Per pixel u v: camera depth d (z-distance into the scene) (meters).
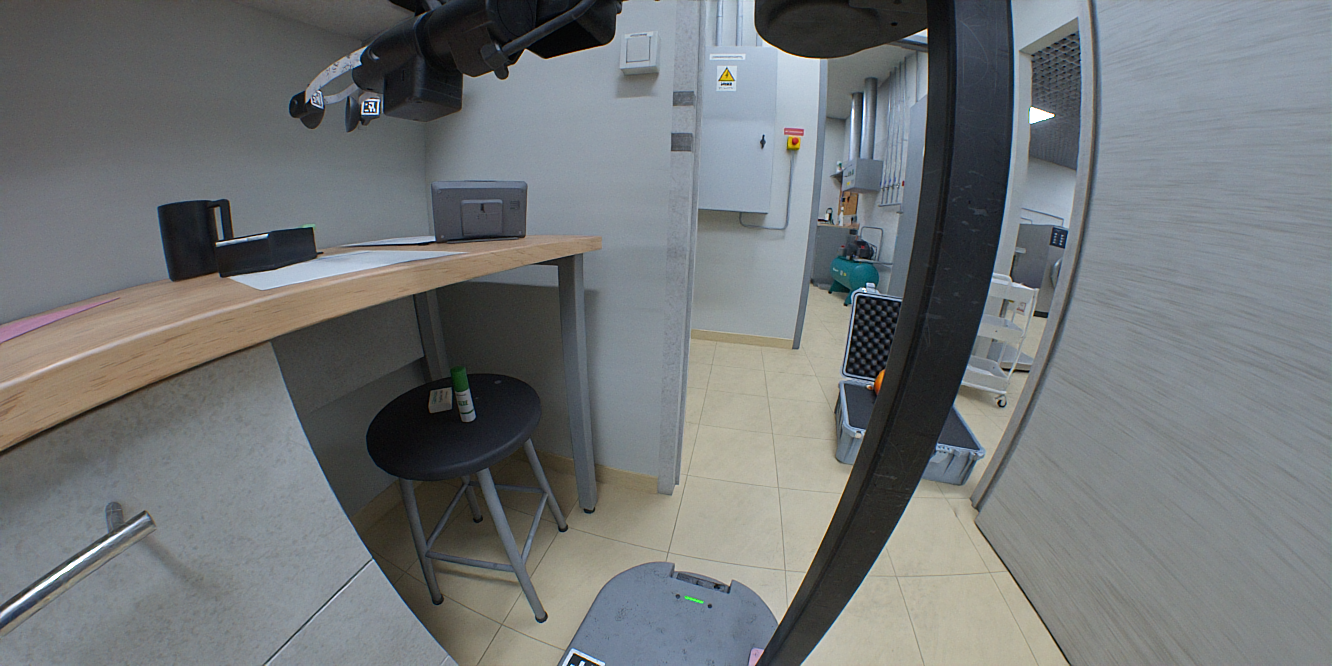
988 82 0.106
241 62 0.284
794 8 0.200
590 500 0.824
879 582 0.621
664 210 0.696
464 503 0.824
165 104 0.187
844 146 4.741
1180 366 0.252
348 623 0.182
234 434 0.125
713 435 1.233
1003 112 0.107
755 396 1.528
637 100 0.635
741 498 0.926
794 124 1.721
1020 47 1.105
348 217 0.601
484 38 0.142
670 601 0.491
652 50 0.564
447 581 0.590
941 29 0.113
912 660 0.430
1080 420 0.464
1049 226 3.263
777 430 1.266
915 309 0.159
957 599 0.530
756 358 1.966
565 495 0.908
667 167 0.667
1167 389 0.273
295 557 0.153
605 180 0.703
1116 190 0.376
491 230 0.526
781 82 1.659
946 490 0.880
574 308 0.657
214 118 0.275
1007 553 0.577
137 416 0.068
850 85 3.386
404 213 0.758
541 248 0.460
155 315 0.091
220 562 0.099
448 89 0.180
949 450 0.861
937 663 0.408
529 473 0.980
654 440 0.884
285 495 0.155
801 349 2.130
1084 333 0.478
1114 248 0.397
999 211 0.122
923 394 0.160
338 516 0.196
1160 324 0.297
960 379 0.151
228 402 0.123
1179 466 0.224
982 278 0.134
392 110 0.173
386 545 0.634
